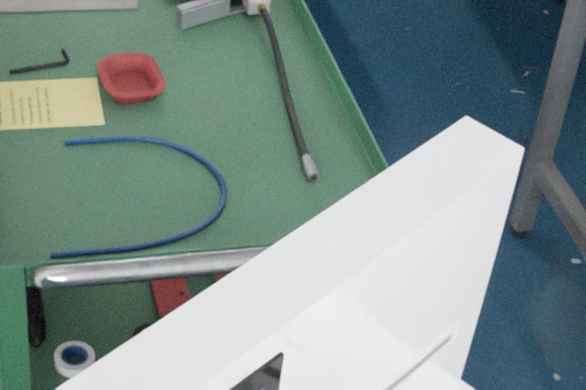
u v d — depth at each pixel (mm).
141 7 1803
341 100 1665
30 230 1404
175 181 1500
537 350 2570
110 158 1521
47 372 1692
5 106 1581
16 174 1479
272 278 890
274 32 1743
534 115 3249
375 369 1027
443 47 3463
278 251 913
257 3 1790
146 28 1760
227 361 822
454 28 3551
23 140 1531
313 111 1643
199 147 1557
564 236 2872
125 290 1836
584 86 3389
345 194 1515
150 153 1537
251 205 1480
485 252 1095
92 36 1730
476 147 1039
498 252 2804
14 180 1470
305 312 870
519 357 2549
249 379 846
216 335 840
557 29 3616
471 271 1091
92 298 1815
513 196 2970
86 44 1713
